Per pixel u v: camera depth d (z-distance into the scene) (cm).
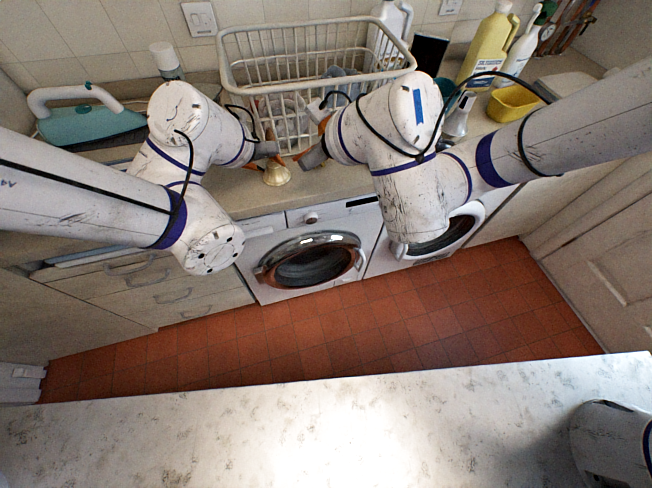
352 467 46.6
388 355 137.7
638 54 106.5
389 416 50.6
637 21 104.8
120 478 44.9
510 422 50.7
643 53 105.2
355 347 139.3
